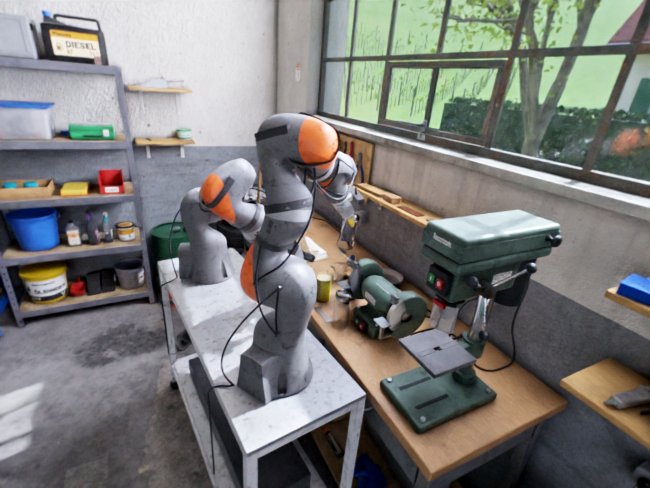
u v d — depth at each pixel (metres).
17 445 1.863
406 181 1.810
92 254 2.690
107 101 2.688
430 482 1.040
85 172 2.807
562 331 1.208
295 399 1.147
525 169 1.302
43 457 1.815
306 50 2.592
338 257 2.069
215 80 2.953
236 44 2.919
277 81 3.160
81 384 2.236
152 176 3.028
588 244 1.103
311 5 2.451
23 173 2.640
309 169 0.999
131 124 2.812
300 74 2.728
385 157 1.933
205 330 1.422
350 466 1.319
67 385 2.222
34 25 2.292
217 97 3.011
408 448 1.026
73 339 2.591
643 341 1.013
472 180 1.455
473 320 1.131
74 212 2.881
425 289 1.783
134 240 2.876
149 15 2.600
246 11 2.862
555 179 1.175
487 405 1.164
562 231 1.166
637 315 1.018
